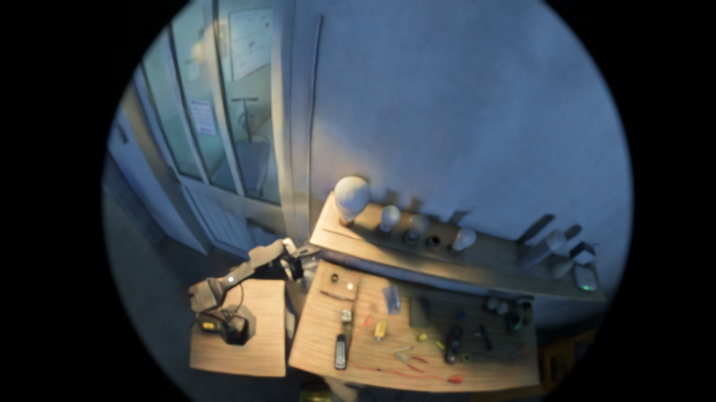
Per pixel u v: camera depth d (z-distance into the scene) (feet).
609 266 2.645
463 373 2.926
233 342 2.628
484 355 3.166
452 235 2.488
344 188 1.862
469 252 2.372
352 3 1.171
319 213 2.950
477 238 2.533
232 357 2.495
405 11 1.163
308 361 2.750
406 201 2.479
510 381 2.825
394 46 1.364
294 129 2.051
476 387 2.759
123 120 2.289
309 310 3.279
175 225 4.836
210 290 1.874
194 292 1.791
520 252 2.519
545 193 1.963
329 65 1.547
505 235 2.571
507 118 1.546
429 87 1.539
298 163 2.368
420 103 1.650
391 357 3.010
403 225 2.429
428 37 1.267
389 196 2.473
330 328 3.159
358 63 1.504
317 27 1.300
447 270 2.170
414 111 1.711
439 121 1.726
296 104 1.848
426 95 1.591
